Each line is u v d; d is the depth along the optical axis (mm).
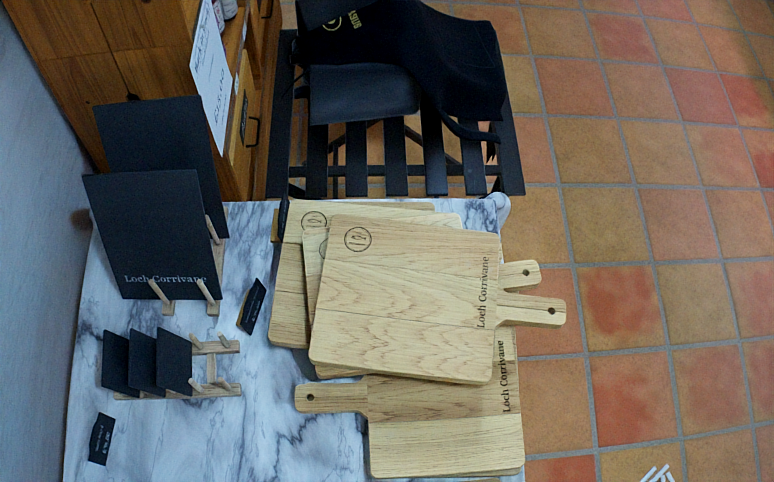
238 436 1013
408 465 953
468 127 1461
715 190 2131
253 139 1768
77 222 1313
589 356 1853
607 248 2016
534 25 2465
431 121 1466
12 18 911
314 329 976
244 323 1057
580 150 2187
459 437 973
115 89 1121
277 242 1169
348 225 1056
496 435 975
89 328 1087
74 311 1284
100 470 973
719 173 2166
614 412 1771
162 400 1035
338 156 2153
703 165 2179
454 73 1391
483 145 2184
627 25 2499
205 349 1063
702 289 1953
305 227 1107
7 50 957
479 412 992
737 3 2644
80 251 1328
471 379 944
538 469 1699
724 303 1929
